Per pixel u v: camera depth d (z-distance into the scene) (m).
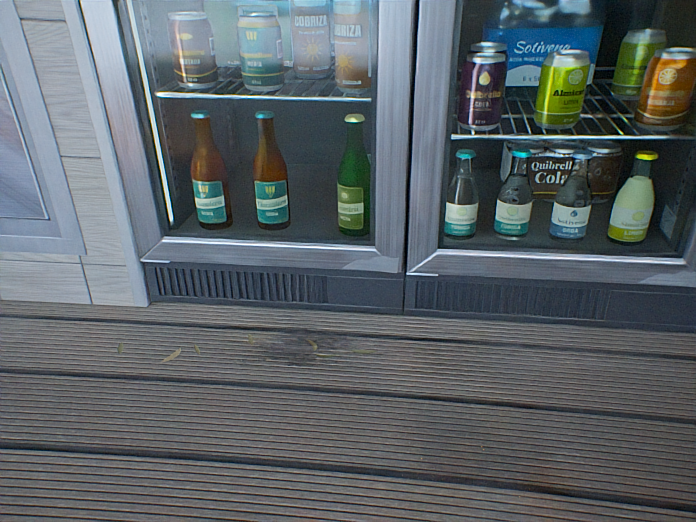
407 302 1.114
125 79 0.964
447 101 0.916
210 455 0.849
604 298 1.065
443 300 1.103
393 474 0.820
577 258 1.012
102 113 1.004
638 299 1.051
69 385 0.991
